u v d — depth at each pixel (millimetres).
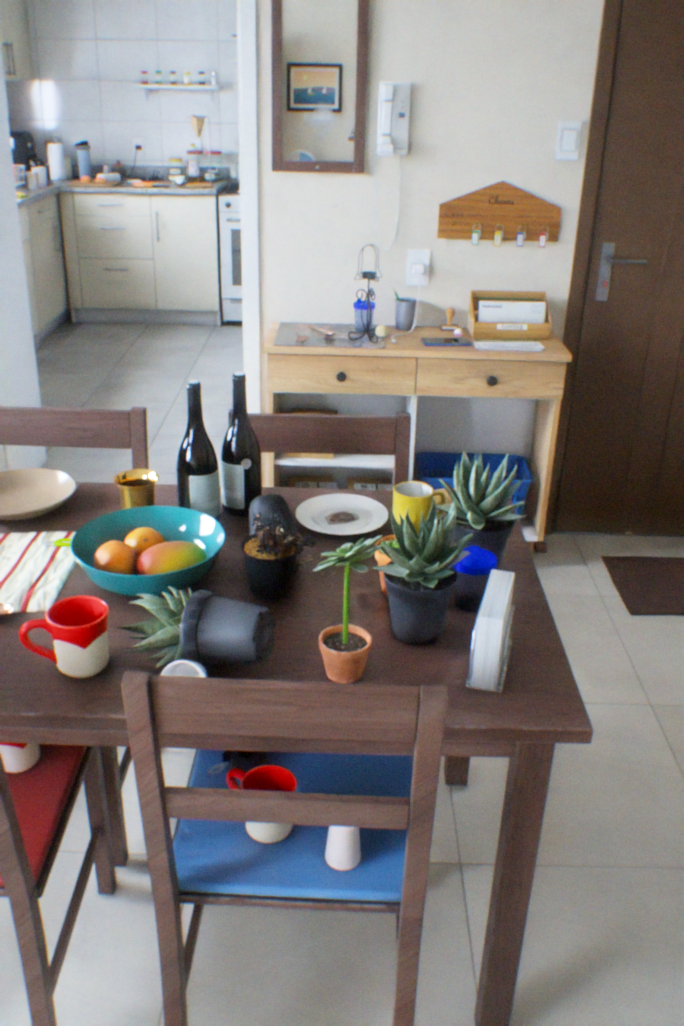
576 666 2779
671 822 2200
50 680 1397
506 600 1392
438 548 1443
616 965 1838
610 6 2790
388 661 1464
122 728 1332
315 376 2991
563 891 2007
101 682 1396
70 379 5182
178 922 1435
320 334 3079
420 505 1805
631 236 3096
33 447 3945
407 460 2118
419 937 1412
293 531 1693
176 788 1295
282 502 1725
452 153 2992
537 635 1541
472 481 1621
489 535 1634
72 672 1390
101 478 3956
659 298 3184
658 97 2910
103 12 5960
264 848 1512
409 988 1461
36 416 2092
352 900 1445
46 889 1978
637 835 2161
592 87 2899
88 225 5992
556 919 1939
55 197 5889
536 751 1389
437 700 1159
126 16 5969
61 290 6081
